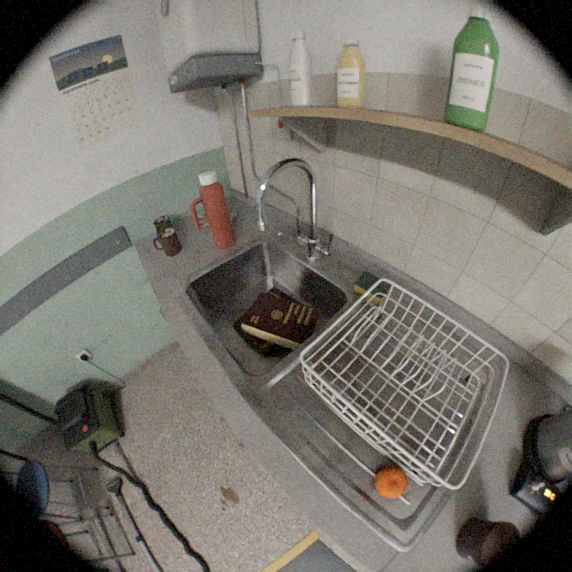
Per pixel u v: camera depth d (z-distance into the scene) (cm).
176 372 138.3
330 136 56.5
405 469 29.5
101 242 82.8
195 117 85.1
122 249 92.2
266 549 63.6
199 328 57.9
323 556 59.5
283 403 43.7
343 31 33.8
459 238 44.0
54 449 84.4
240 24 41.0
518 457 25.3
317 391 42.7
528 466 21.9
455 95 21.9
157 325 131.3
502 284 39.3
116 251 90.4
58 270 71.6
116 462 89.6
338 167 60.9
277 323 66.4
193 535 66.3
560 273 26.6
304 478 32.1
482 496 22.7
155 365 141.8
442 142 35.8
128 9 36.0
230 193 121.7
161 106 72.0
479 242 40.3
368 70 37.2
